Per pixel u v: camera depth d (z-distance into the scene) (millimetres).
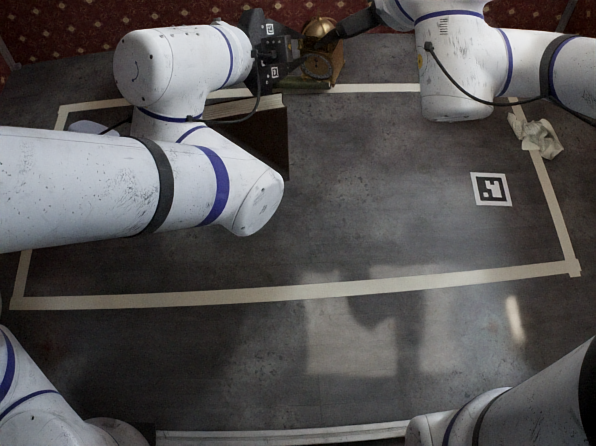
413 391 860
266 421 837
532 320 922
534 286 961
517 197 1077
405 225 1042
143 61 521
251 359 898
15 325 926
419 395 856
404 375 877
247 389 868
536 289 957
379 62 1311
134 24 1290
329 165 1127
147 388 867
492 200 1073
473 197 1078
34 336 915
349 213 1060
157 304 955
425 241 1022
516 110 1221
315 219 1053
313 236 1032
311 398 859
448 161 1131
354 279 980
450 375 873
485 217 1050
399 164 1127
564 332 905
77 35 1295
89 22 1259
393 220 1049
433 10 553
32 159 294
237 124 895
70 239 351
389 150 1148
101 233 378
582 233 1024
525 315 929
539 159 1135
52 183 307
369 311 944
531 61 542
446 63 555
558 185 1095
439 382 867
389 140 1164
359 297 960
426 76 582
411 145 1156
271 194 597
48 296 962
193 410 847
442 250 1010
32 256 1012
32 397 583
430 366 884
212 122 627
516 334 909
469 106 555
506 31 561
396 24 663
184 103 592
